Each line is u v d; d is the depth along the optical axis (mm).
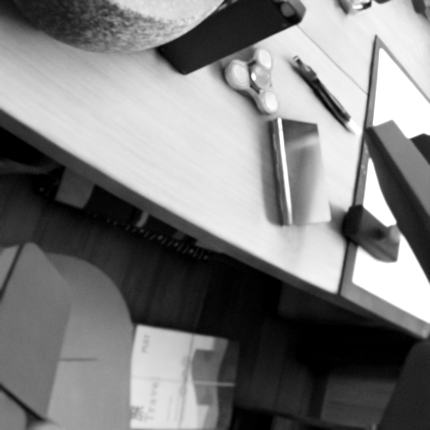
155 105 347
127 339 669
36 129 274
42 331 91
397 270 516
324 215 432
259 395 1163
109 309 667
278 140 421
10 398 73
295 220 401
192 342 923
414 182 78
